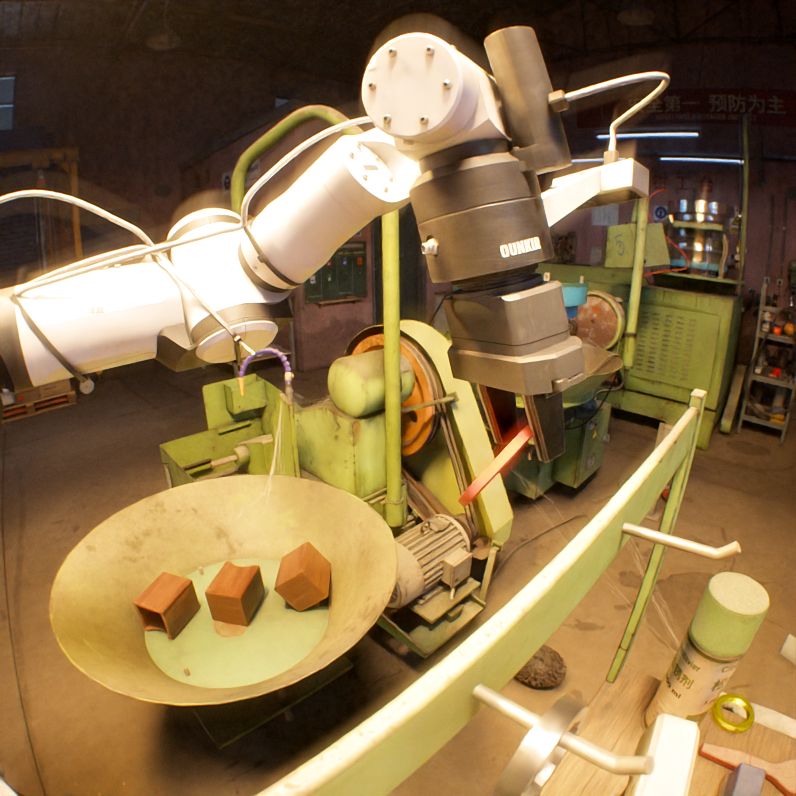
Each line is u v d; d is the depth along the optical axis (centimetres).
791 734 34.2
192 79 592.9
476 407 151.2
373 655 143.1
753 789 25.6
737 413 348.3
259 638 76.2
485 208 25.3
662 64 491.4
